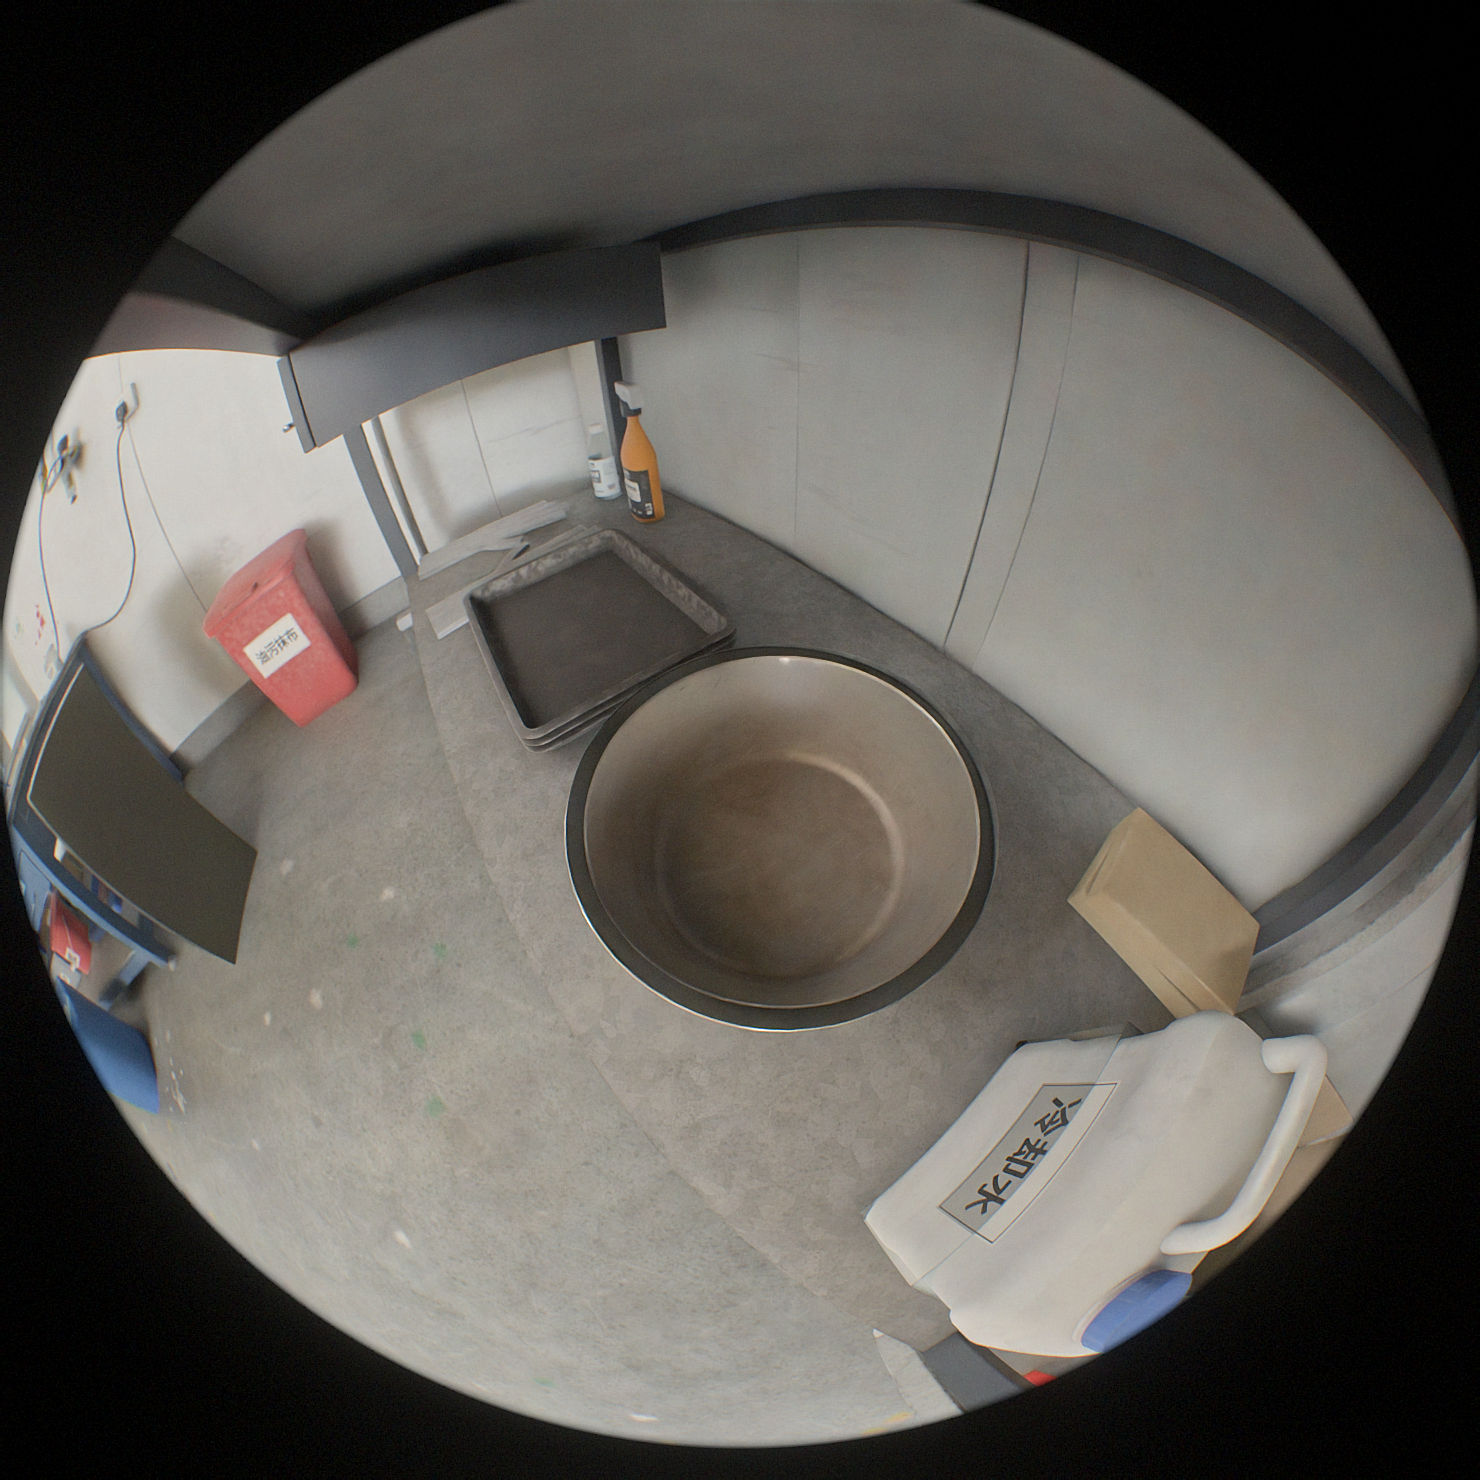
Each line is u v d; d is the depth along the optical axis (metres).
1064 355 0.262
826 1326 0.163
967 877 0.281
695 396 0.715
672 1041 0.300
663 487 0.983
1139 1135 0.077
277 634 0.667
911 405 0.430
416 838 0.659
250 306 0.077
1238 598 0.235
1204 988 0.207
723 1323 0.176
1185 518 0.252
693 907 0.376
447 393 0.852
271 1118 0.238
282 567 0.601
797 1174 0.221
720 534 0.786
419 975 0.505
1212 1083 0.069
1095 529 0.339
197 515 0.495
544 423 1.088
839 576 0.692
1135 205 0.074
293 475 0.678
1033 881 0.367
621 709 0.382
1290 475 0.137
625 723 0.375
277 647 0.681
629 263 0.384
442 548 0.833
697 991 0.238
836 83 0.059
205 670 0.693
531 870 0.399
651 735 0.401
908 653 0.572
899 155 0.140
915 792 0.389
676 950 0.305
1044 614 0.438
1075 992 0.289
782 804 0.440
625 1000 0.322
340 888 0.581
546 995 0.509
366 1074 0.377
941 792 0.357
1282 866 0.236
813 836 0.417
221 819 0.639
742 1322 0.178
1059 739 0.493
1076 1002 0.282
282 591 0.632
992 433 0.375
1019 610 0.464
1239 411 0.153
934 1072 0.268
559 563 0.690
